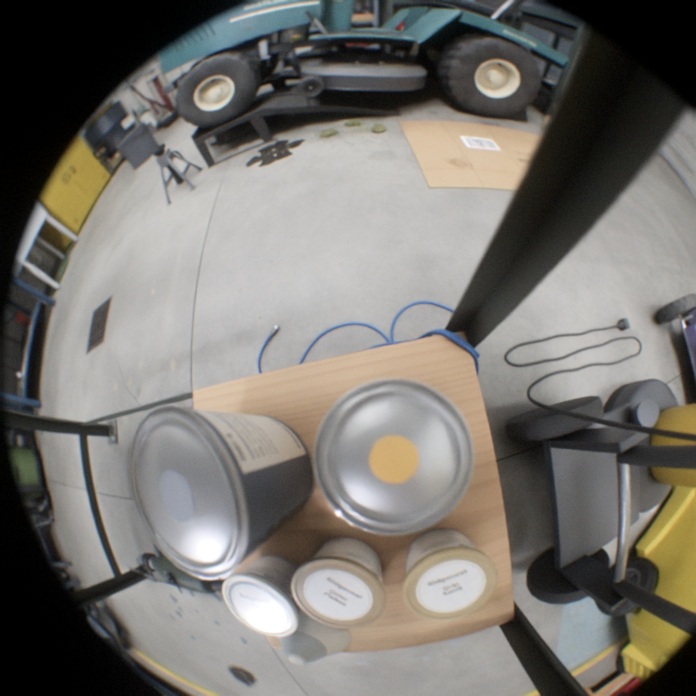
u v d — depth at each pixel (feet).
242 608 0.691
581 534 1.176
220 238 2.053
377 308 1.887
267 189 2.186
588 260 2.048
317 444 0.683
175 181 2.268
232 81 1.270
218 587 1.204
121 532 1.376
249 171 2.286
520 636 0.780
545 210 0.473
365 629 0.935
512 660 1.228
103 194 2.840
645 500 1.211
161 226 2.162
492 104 2.309
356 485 0.666
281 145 2.393
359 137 2.386
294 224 2.060
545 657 0.538
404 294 1.912
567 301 1.936
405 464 0.678
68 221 1.824
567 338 1.866
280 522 0.745
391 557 1.042
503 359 1.821
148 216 2.245
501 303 0.863
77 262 2.235
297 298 1.902
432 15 0.937
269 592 0.726
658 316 1.812
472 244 2.021
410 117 2.534
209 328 1.853
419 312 1.884
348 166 2.240
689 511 1.088
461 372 1.223
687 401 1.757
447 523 1.080
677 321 1.968
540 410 1.516
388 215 2.075
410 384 0.728
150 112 2.643
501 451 1.691
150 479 0.512
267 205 2.127
